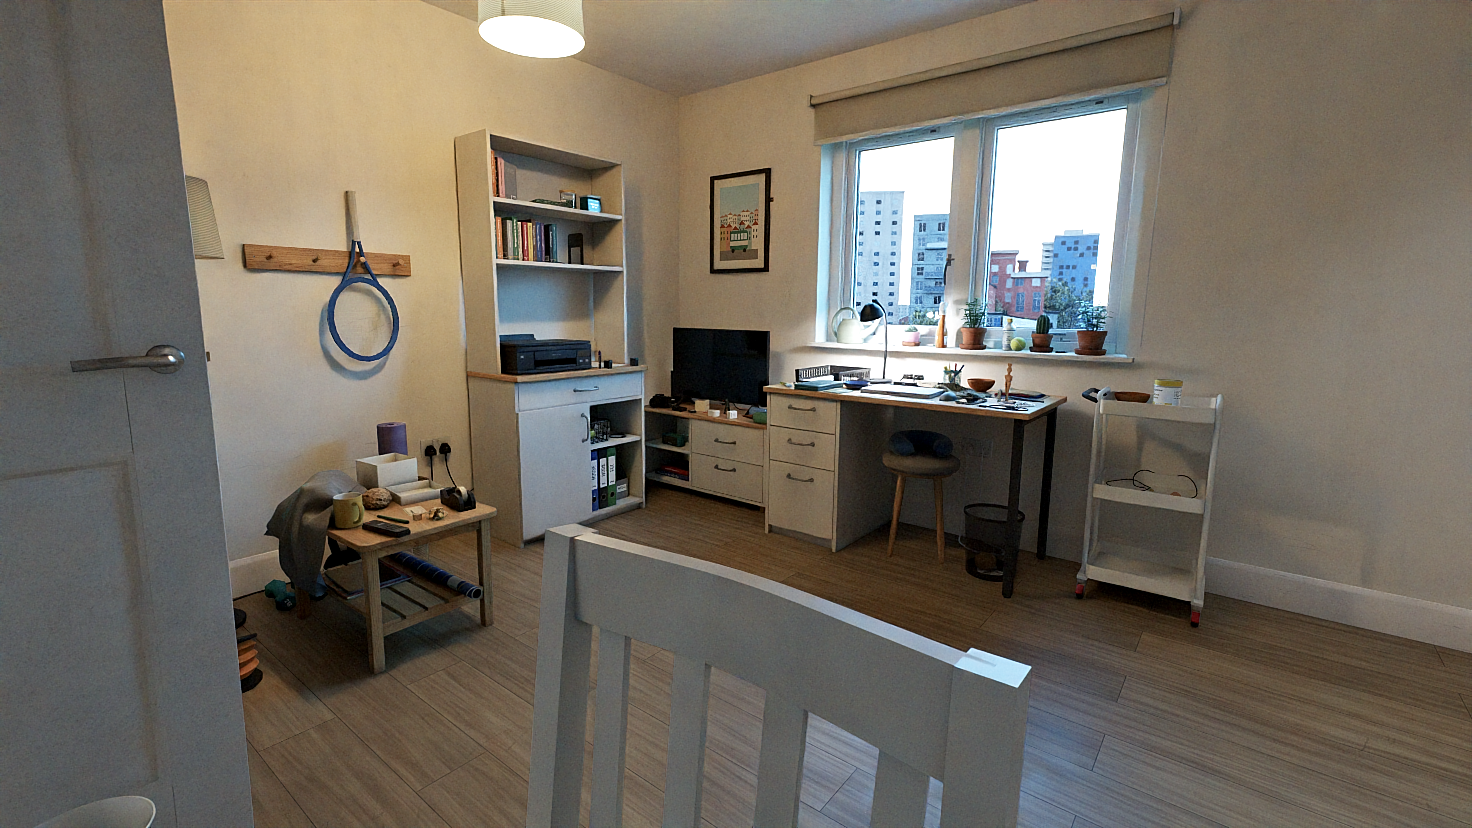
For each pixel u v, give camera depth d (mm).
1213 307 2524
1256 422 2482
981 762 363
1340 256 2293
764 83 3678
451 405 3115
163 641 1183
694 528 3294
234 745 1284
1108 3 2632
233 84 2367
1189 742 1718
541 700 594
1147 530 2742
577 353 3182
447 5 2873
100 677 1126
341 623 2305
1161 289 2620
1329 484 2375
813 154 3531
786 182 3657
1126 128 2779
